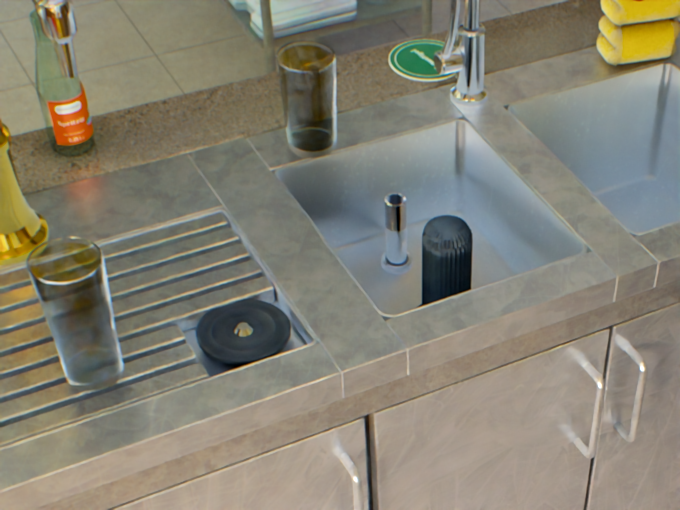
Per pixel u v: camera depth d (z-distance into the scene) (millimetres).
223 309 1432
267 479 1454
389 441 1523
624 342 1636
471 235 1541
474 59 1676
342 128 1667
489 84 1759
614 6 1749
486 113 1711
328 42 3504
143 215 1522
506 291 1474
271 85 1722
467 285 1585
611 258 1526
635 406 1682
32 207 1519
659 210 1920
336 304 1440
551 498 1798
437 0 3692
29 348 1378
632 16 1743
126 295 1439
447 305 1451
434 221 1531
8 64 3332
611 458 1809
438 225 1524
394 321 1428
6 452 1264
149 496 1375
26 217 1451
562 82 1774
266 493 1470
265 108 1686
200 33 3492
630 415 1759
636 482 1891
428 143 1699
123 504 1365
